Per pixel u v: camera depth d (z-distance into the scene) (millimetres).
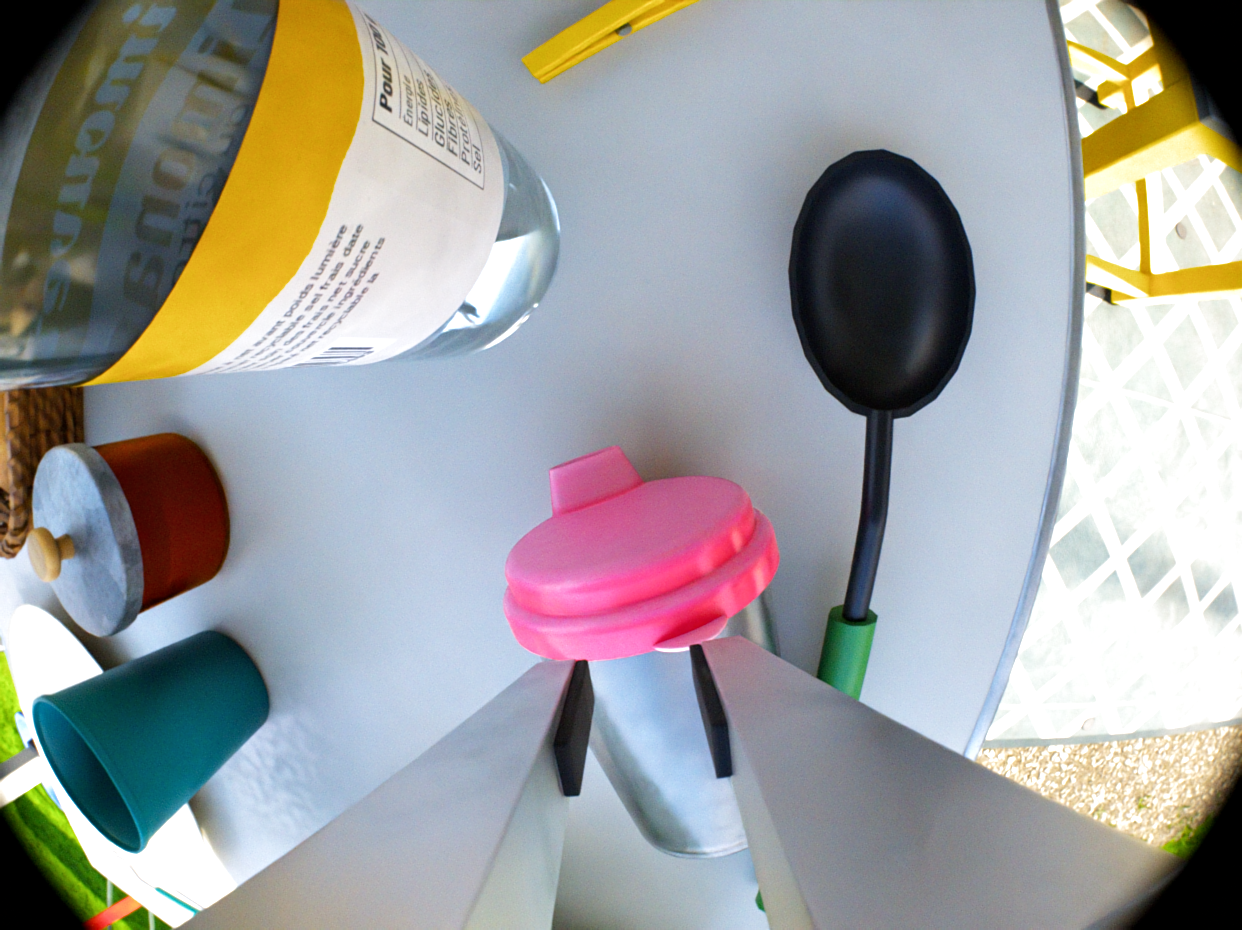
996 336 184
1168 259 715
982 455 191
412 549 232
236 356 92
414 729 247
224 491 246
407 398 223
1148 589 810
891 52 172
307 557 242
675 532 150
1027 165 170
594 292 205
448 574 231
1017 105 166
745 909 237
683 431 208
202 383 240
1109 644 839
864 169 168
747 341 200
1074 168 165
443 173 108
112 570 177
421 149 98
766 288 196
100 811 173
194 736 201
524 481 220
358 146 80
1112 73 571
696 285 199
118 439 257
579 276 205
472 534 227
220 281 69
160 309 63
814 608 209
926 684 206
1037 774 901
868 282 187
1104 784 875
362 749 256
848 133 181
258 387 234
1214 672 790
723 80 185
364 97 77
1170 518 784
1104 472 804
